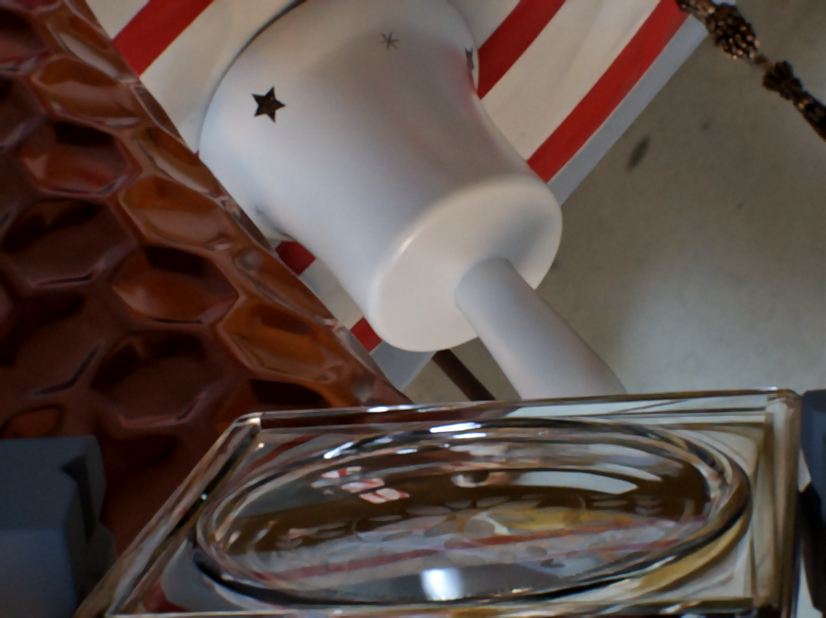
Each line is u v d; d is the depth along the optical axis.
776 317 0.709
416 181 0.514
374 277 0.515
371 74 0.532
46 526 0.164
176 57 0.529
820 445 0.172
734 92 0.739
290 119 0.534
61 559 0.165
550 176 0.629
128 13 0.513
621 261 0.749
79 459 0.173
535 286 0.546
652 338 0.735
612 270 0.751
